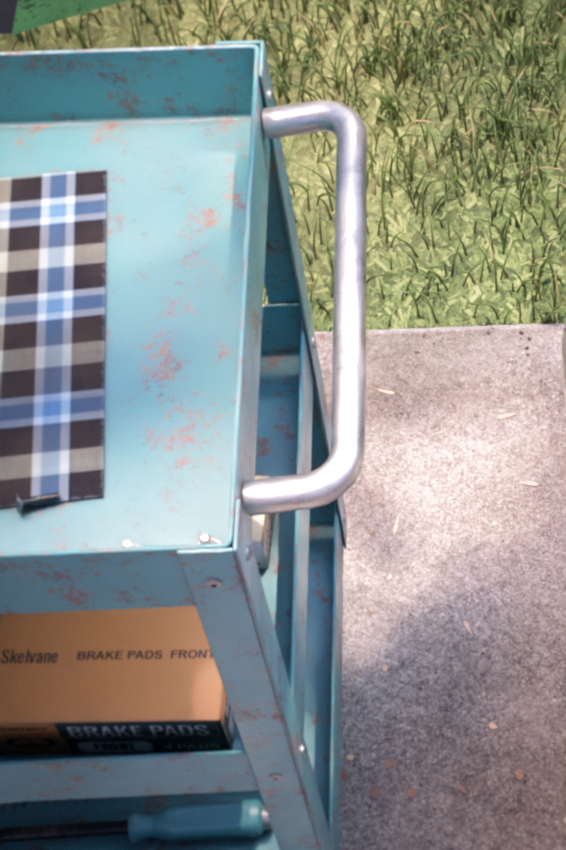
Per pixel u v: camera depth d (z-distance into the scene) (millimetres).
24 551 1014
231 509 1029
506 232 2164
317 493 1054
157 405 1155
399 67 2337
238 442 1059
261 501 1057
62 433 1140
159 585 1050
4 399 1154
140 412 1152
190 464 1130
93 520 1106
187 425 1147
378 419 2045
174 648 1317
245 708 1196
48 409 1150
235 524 1024
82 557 1017
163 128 1293
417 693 1851
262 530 1400
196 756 1267
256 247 1182
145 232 1238
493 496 1987
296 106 1231
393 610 1906
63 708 1289
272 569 1432
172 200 1254
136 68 1254
